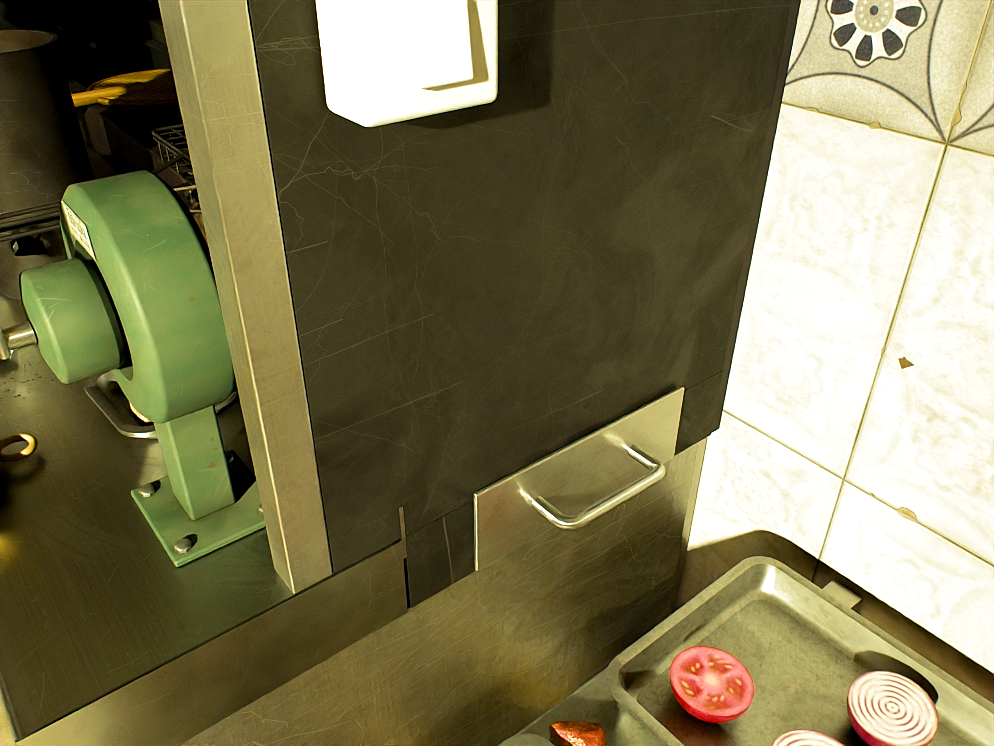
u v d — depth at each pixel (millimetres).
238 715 562
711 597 702
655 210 601
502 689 779
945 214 576
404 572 611
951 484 643
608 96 521
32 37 852
